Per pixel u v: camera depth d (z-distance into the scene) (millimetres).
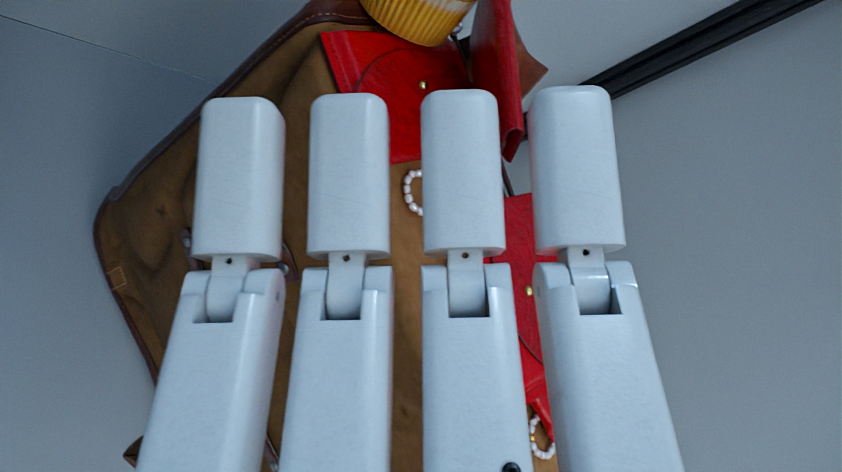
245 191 85
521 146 783
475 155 85
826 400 472
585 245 82
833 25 503
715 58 583
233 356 75
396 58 257
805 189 504
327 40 237
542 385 255
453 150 85
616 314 79
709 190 571
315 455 67
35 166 466
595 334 75
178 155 322
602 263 83
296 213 268
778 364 503
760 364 514
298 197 264
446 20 252
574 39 588
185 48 547
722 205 559
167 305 384
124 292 453
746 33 553
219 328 77
